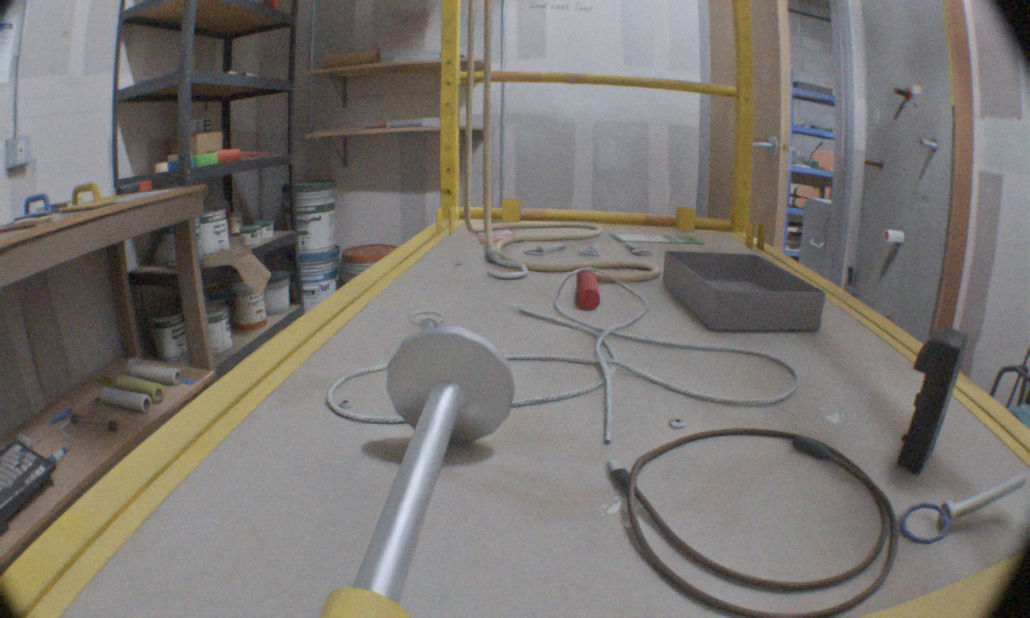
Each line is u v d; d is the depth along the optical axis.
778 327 0.526
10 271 0.768
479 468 0.307
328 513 0.258
